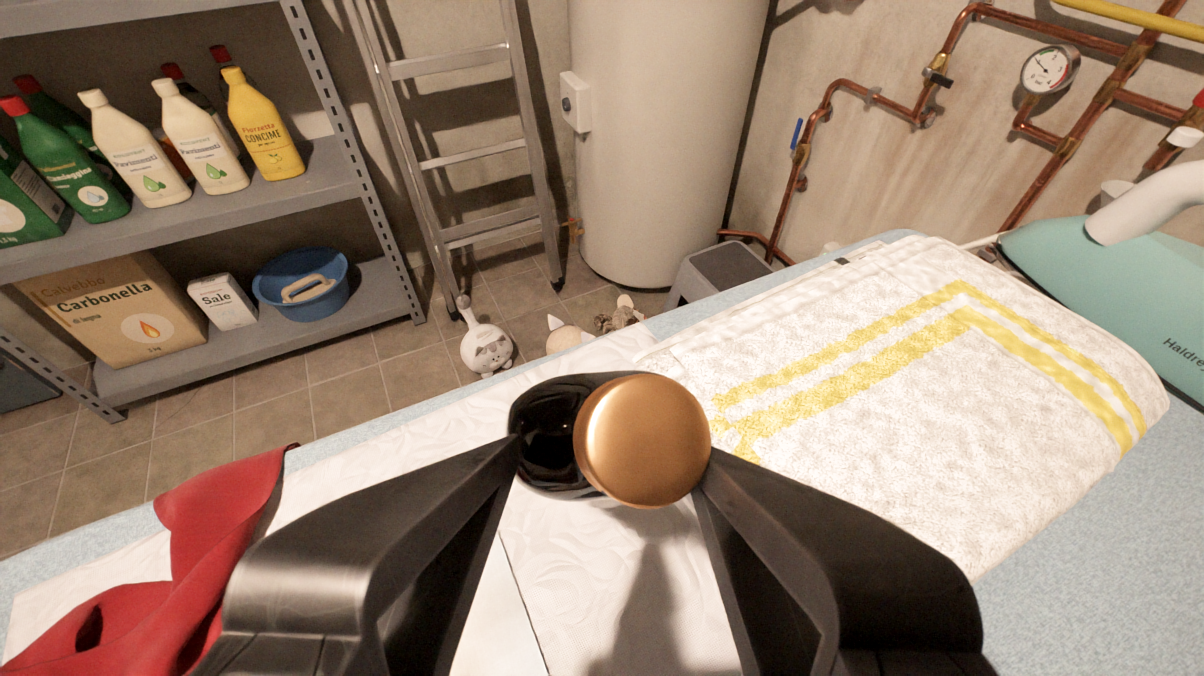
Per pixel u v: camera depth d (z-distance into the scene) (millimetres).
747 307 373
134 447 1338
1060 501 253
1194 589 270
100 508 1225
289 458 329
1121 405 299
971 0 870
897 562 69
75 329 1266
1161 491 307
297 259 1568
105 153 1054
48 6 818
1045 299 357
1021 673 246
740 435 290
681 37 1075
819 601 69
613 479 111
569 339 1197
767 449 275
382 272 1652
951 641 65
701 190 1391
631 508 304
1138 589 270
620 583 275
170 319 1353
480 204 1761
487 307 1679
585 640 257
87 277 1199
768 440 278
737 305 382
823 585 68
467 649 252
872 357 319
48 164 1012
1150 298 376
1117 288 393
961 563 222
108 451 1330
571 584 275
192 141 1096
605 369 375
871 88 1072
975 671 62
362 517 81
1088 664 248
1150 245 381
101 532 298
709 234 1557
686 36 1074
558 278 1710
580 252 1748
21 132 974
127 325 1313
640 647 255
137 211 1155
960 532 232
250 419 1393
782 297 364
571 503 306
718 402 300
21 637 260
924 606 65
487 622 260
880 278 369
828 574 67
